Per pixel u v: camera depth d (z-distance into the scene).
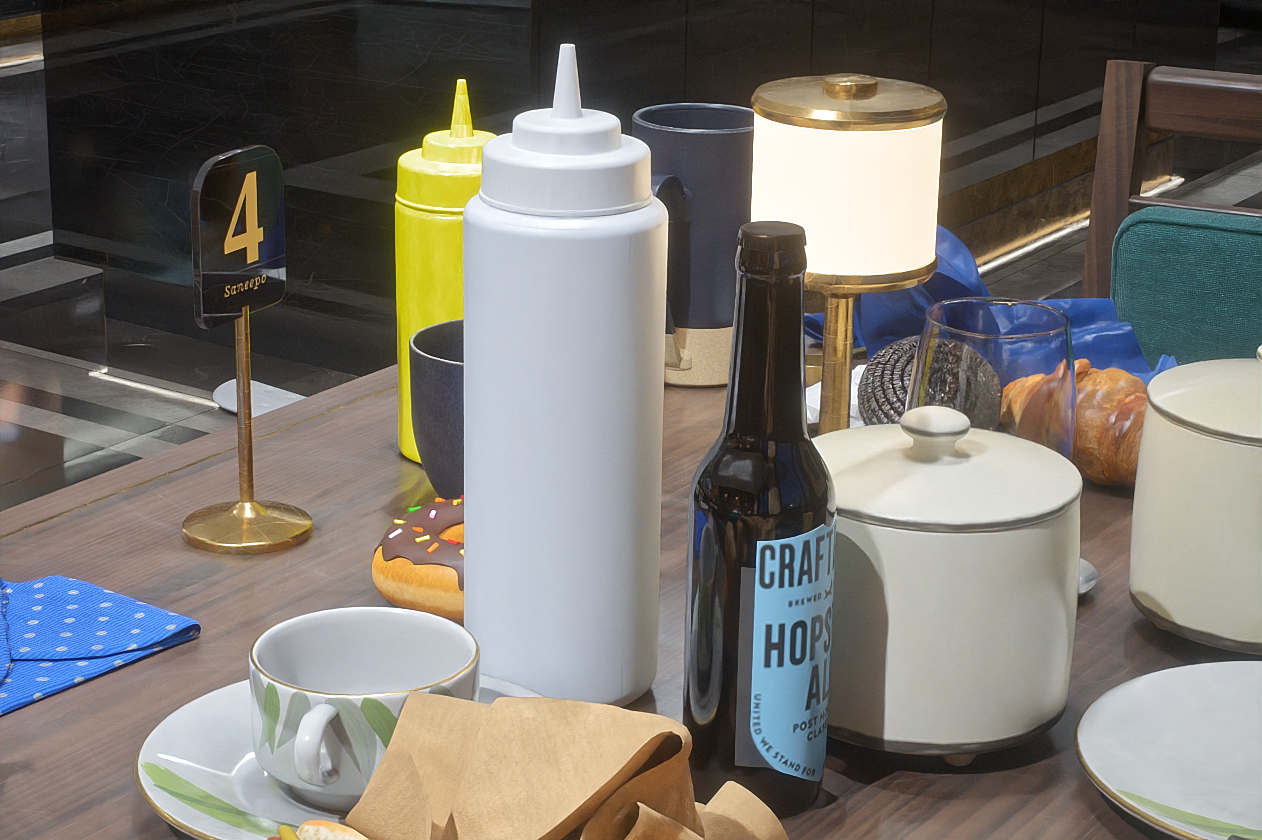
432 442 1.293
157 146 4.092
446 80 3.742
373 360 4.021
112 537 1.285
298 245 3.980
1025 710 1.047
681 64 3.974
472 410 1.070
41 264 4.634
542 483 1.057
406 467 1.390
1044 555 1.031
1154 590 1.170
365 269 3.917
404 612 1.043
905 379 1.397
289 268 4.002
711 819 0.908
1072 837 1.003
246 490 1.286
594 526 1.064
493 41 3.679
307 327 4.080
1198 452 1.134
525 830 0.833
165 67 4.040
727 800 0.914
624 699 1.097
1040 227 5.020
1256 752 1.058
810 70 4.310
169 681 1.125
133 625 1.163
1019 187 5.203
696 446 1.431
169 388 3.972
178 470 1.379
